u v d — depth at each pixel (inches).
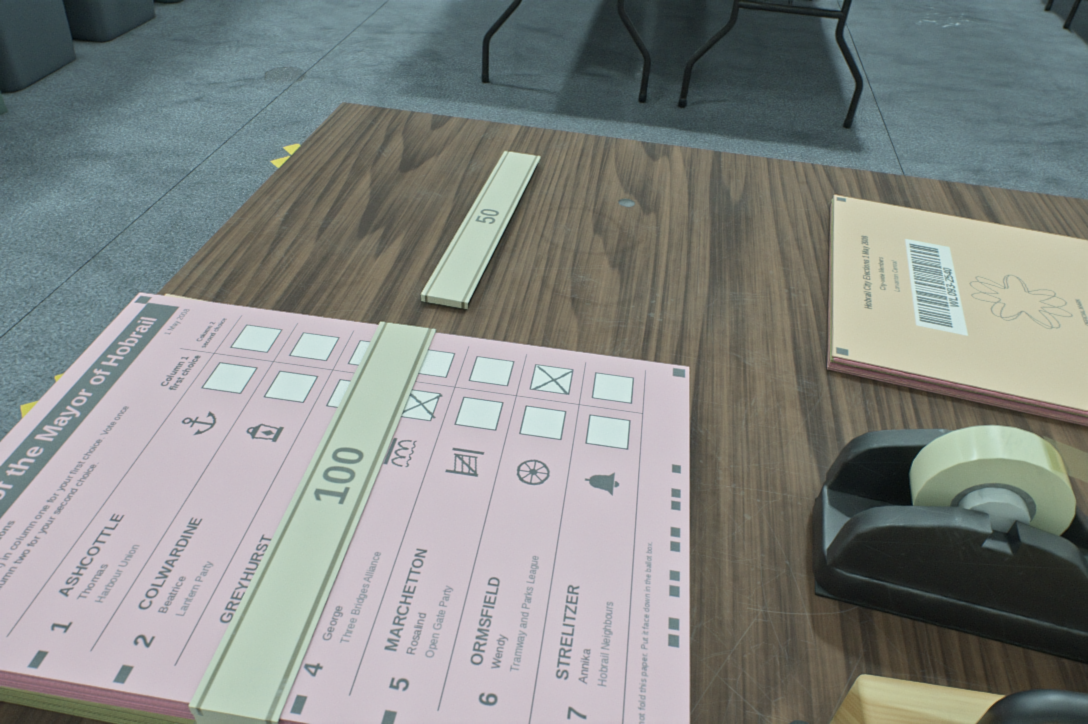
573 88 111.58
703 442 16.68
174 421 14.27
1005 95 119.36
